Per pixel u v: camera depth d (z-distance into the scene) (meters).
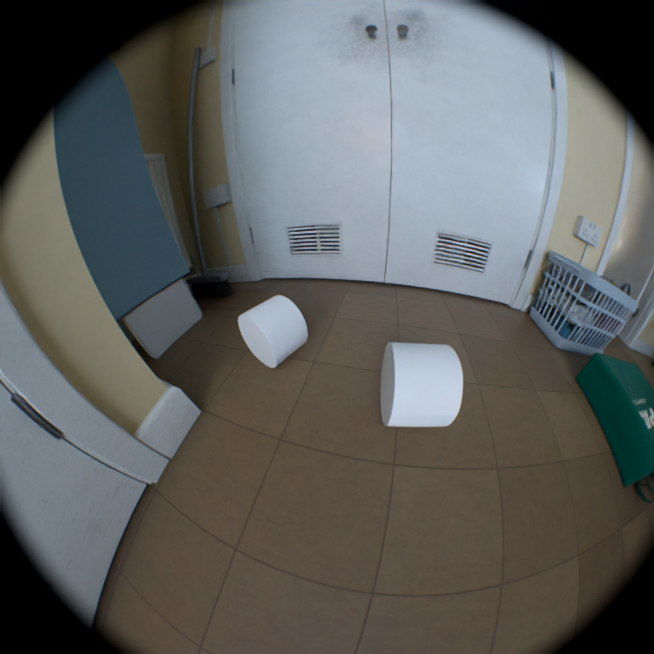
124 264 0.309
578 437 0.194
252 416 0.319
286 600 0.103
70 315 0.086
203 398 0.345
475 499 0.187
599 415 0.194
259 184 0.555
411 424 0.240
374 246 0.655
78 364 0.101
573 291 0.317
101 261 0.239
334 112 0.338
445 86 0.188
